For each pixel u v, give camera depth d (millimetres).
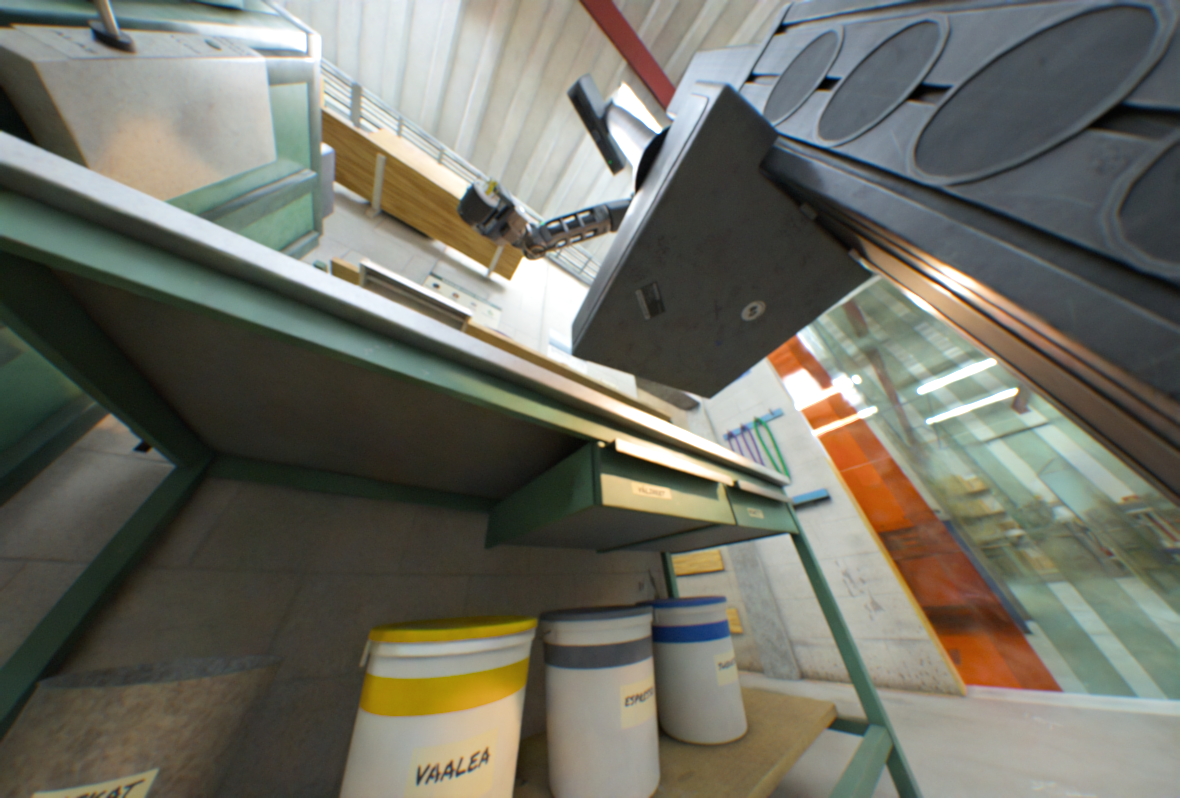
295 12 1512
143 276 219
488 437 568
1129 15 78
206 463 540
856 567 1489
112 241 216
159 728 261
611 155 714
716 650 663
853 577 1485
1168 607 1797
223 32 424
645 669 533
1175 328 65
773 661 1598
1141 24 76
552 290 2018
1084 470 3045
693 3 1610
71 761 224
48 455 397
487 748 339
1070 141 86
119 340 316
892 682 1241
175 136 371
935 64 126
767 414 2189
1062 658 1275
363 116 1513
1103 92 81
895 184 138
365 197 1265
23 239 183
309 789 458
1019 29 101
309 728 493
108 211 210
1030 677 1139
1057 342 90
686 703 617
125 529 440
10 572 385
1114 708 827
